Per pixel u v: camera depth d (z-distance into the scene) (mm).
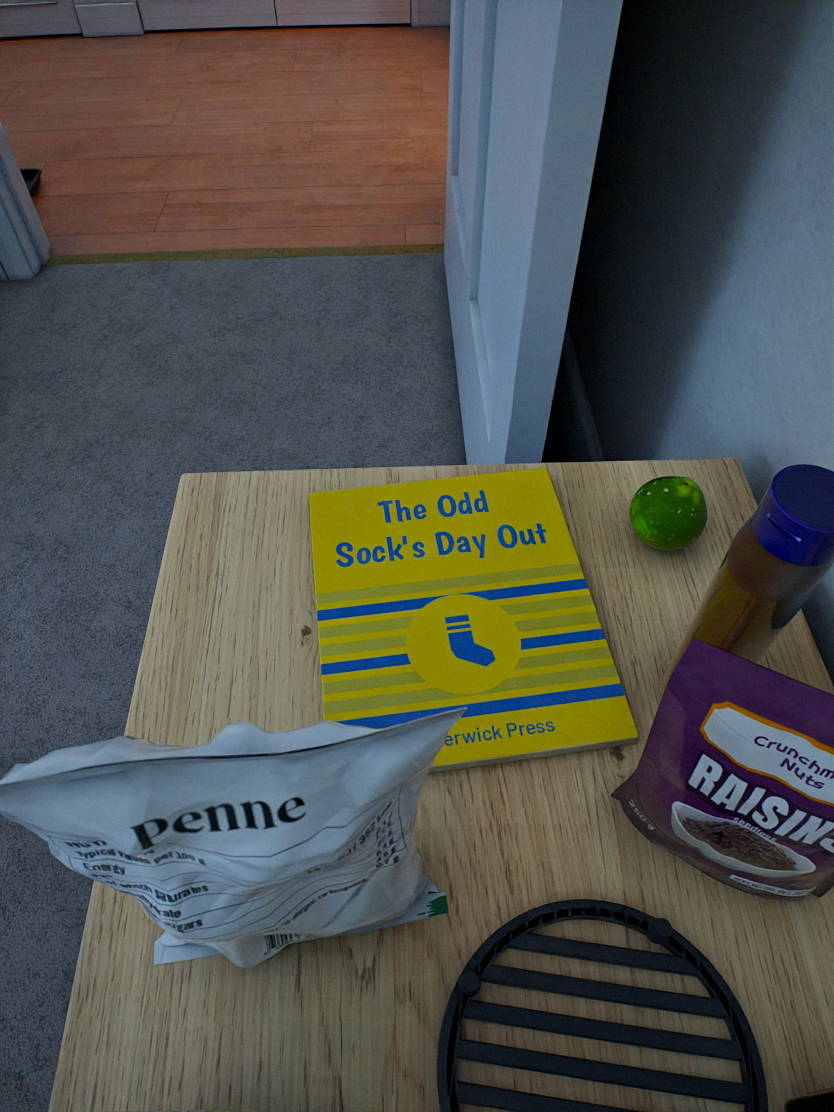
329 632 462
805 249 511
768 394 573
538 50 513
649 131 812
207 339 1419
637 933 365
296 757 206
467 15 1079
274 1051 334
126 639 1005
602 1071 323
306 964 356
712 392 677
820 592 509
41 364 1375
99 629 1015
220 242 1640
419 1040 337
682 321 742
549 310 619
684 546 490
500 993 349
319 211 1724
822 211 487
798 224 518
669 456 793
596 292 1058
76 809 204
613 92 936
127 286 1534
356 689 437
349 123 2032
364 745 213
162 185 1811
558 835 395
